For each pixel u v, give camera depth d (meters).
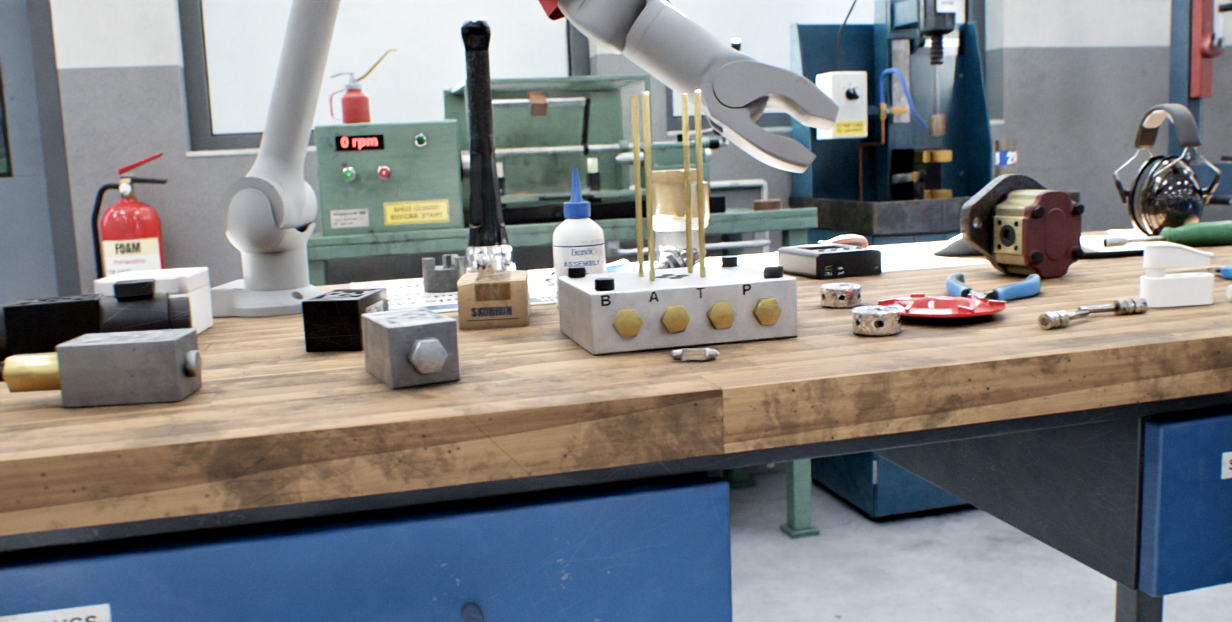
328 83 3.002
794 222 2.651
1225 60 3.601
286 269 1.066
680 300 0.773
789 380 0.653
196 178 2.829
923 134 3.283
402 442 0.595
